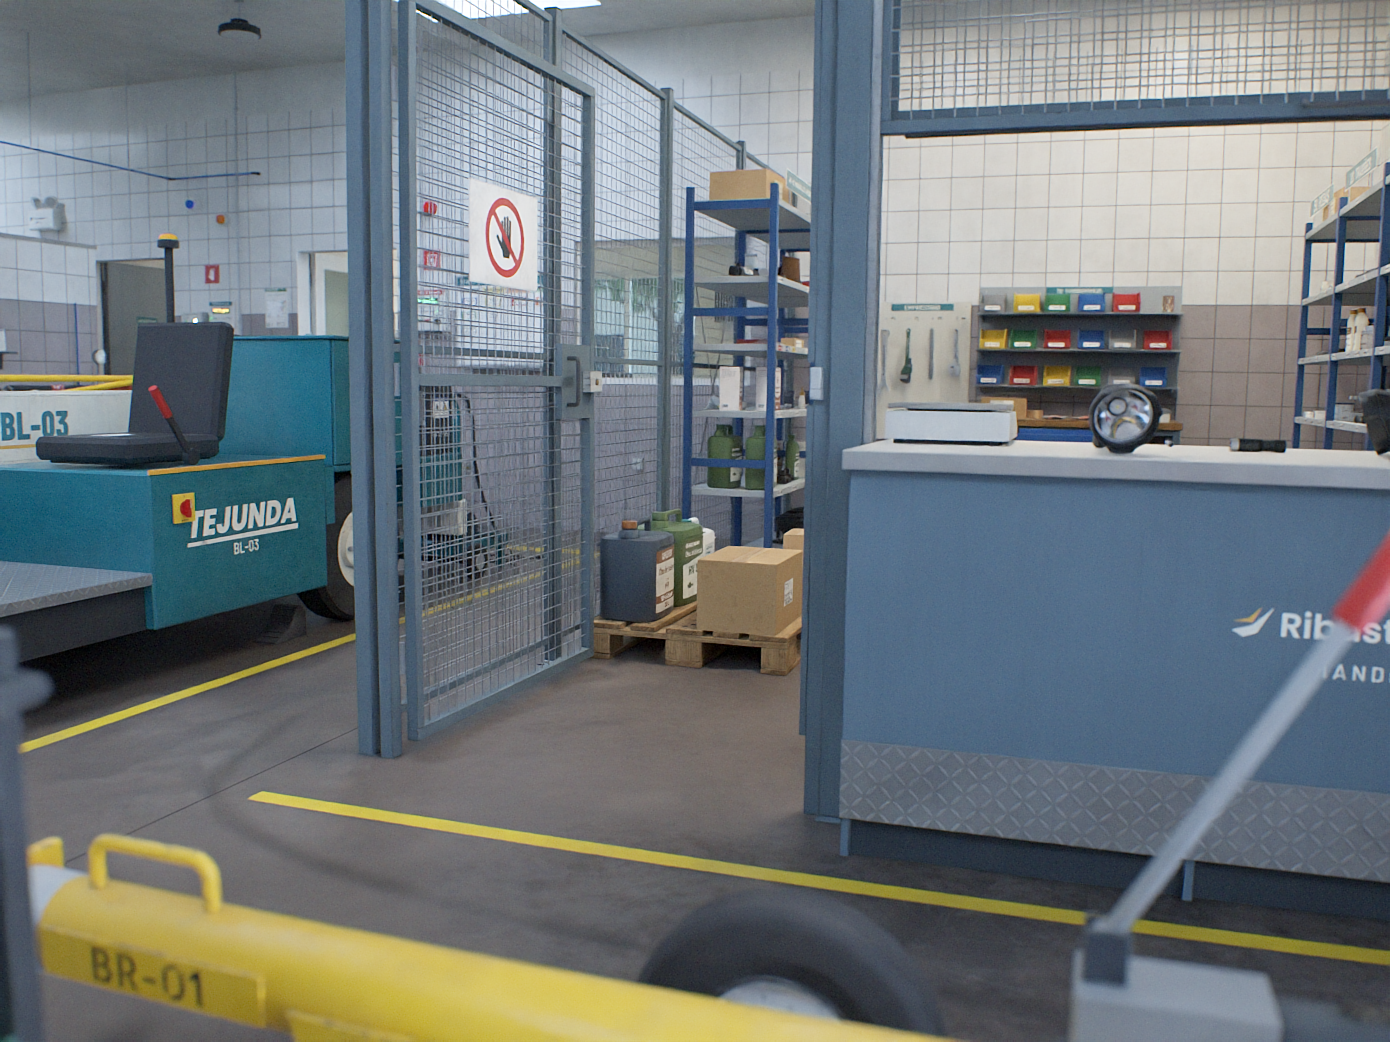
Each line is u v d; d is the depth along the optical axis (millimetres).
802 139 7571
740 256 6382
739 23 7617
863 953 1394
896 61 2674
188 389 4442
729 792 3031
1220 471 2231
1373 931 2244
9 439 4386
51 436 4145
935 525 2454
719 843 2690
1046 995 2013
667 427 5471
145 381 4513
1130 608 2346
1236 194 6781
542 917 2301
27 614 3485
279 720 3612
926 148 7326
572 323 8237
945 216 7336
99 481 3953
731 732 3558
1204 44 6742
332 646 4633
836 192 2675
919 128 2623
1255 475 2212
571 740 3458
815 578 2809
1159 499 2305
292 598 5647
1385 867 2237
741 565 4275
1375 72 6469
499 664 4012
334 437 4859
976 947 2191
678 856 2610
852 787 2573
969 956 2156
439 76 8358
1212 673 2308
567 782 3092
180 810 2834
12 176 9762
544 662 4394
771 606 4256
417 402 3202
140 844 1397
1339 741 2245
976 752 2480
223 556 4249
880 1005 1384
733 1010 1175
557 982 1226
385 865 2537
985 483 2412
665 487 5499
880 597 2510
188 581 4083
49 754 3233
